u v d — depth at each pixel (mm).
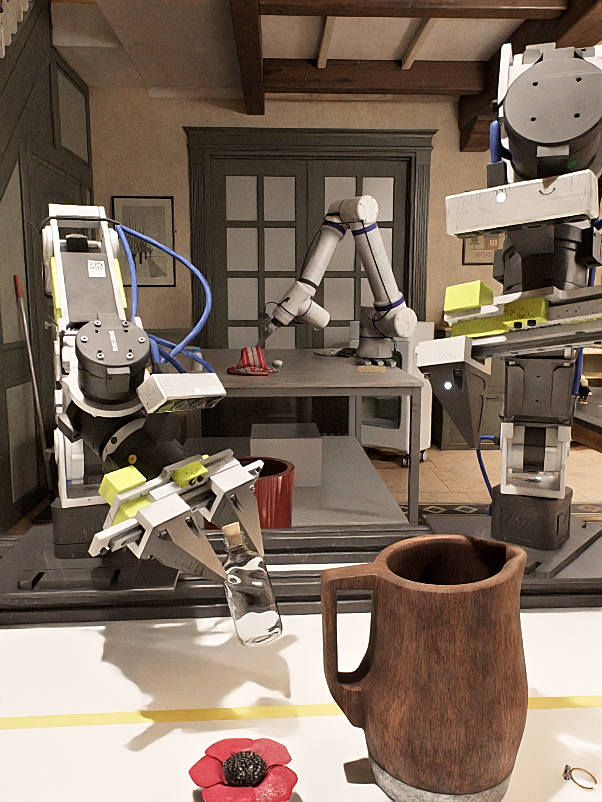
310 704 631
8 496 3601
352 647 732
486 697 476
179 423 621
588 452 5414
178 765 550
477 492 4306
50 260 786
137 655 716
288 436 3609
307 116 5306
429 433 5111
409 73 4613
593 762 556
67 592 762
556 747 573
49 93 4349
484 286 510
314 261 3385
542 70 425
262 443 3549
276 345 5689
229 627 775
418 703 481
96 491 848
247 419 5755
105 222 825
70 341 632
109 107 5236
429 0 3332
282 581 803
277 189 5502
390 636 496
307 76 4589
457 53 4478
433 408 5695
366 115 5324
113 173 5309
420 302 5532
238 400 5731
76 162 4871
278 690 653
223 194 5473
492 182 442
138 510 548
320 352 4466
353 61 4587
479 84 4643
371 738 513
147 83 5115
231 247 5555
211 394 616
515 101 425
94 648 730
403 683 488
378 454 5328
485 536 908
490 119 4924
